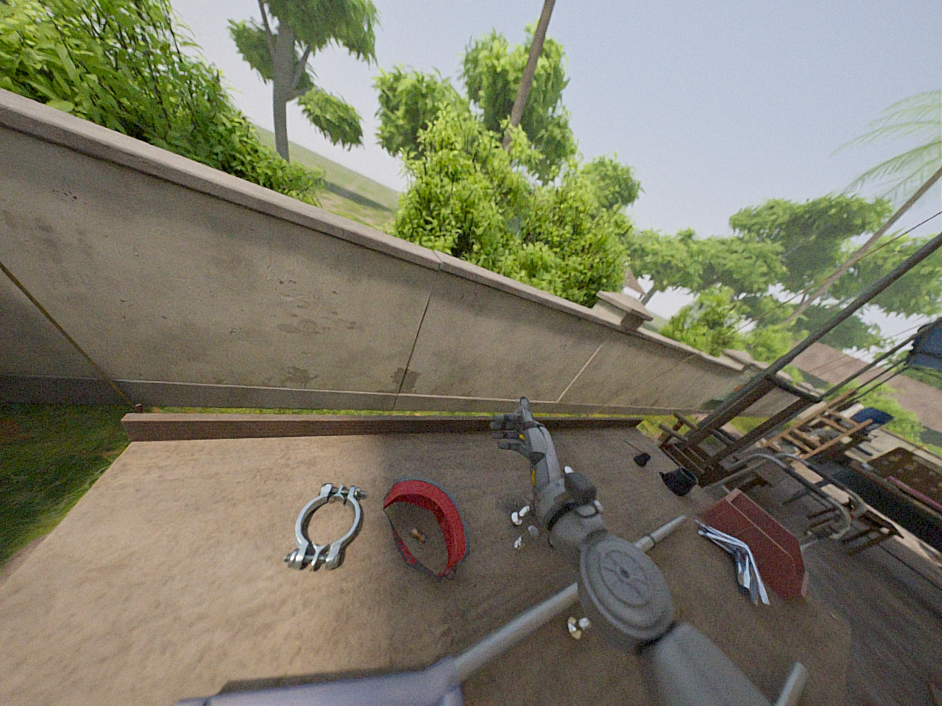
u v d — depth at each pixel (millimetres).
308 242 915
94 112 1502
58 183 654
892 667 1489
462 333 1432
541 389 2090
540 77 9117
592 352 2009
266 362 1139
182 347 986
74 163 643
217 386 1126
